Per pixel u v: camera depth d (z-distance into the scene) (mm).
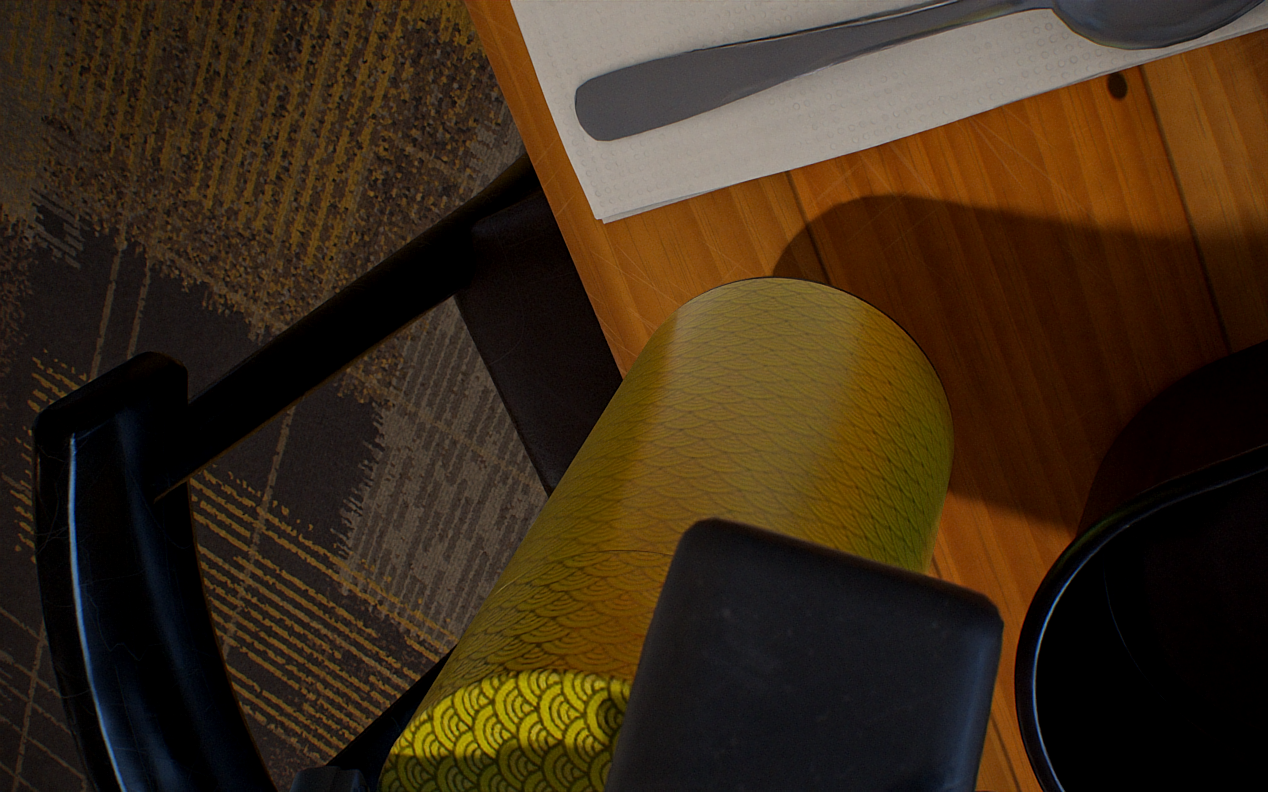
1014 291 428
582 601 270
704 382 338
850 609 117
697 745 112
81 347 1680
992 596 468
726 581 117
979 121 413
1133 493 378
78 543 632
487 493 1527
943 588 118
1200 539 432
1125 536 441
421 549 1591
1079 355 427
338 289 1503
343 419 1565
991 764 492
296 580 1684
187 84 1481
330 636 1697
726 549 118
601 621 264
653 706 113
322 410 1572
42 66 1547
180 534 688
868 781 112
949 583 120
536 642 263
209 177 1514
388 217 1446
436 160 1400
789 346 352
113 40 1497
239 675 1784
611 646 258
